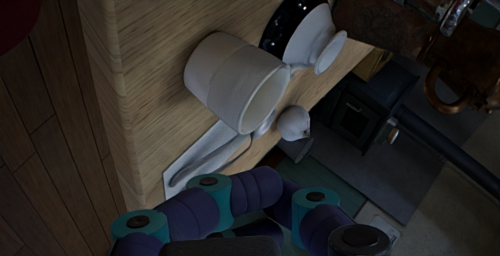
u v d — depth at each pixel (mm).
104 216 1919
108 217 1962
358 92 3261
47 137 1224
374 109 3305
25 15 421
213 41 298
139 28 230
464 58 467
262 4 338
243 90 293
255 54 298
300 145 3598
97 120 1412
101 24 209
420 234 3964
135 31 229
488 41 458
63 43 1023
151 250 98
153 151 354
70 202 1584
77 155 1436
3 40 417
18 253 1448
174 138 373
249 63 293
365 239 118
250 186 132
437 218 4079
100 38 220
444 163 4304
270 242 50
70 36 1029
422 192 4097
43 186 1361
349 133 3634
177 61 292
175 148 388
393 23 469
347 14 475
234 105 299
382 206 3922
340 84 3299
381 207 3915
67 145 1350
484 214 4255
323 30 390
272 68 296
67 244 1758
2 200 1197
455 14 239
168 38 263
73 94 1207
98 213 1849
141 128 312
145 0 217
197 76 302
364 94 3244
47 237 1576
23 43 898
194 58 299
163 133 348
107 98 273
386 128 3514
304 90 628
